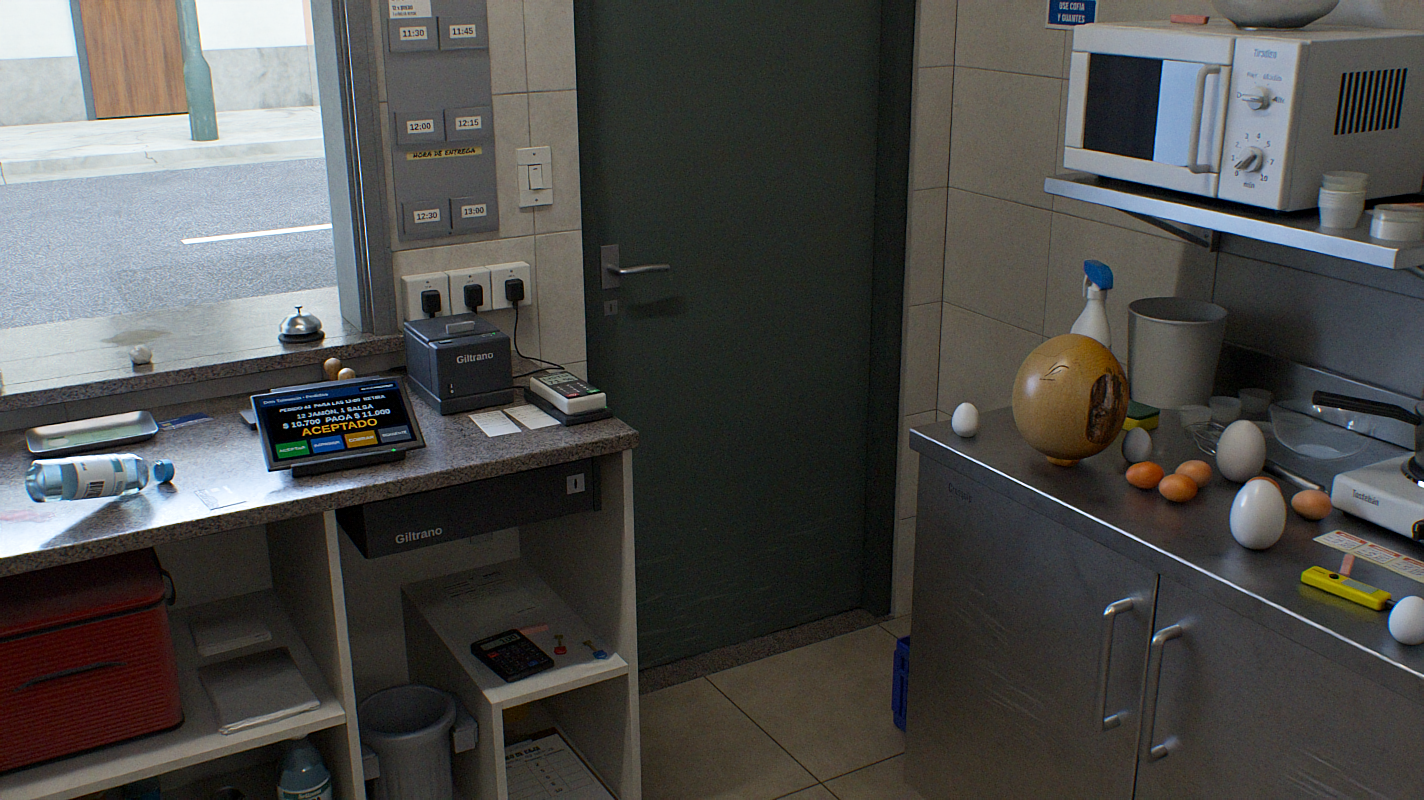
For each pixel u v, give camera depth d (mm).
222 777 2686
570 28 2639
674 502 3195
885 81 3132
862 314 3317
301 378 2568
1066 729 2168
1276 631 1746
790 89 3033
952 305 3285
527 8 2585
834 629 3492
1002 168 3046
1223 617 1843
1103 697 2018
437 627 2604
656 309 3021
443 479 2147
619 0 2769
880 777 2876
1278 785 1807
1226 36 2006
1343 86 1968
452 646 2534
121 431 2304
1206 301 2605
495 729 2362
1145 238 2713
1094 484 2125
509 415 2387
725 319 3120
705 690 3213
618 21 2781
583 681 2428
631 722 2504
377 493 2097
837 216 3196
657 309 3022
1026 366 2159
